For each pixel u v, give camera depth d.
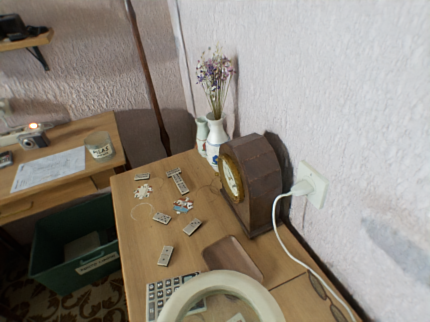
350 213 0.442
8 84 1.013
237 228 0.665
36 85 1.053
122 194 0.804
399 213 0.349
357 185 0.404
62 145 1.012
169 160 0.918
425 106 0.274
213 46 0.768
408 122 0.296
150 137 1.418
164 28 1.132
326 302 0.508
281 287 0.538
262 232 0.628
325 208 0.506
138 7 1.047
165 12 1.098
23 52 0.976
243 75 0.647
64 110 1.152
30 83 1.041
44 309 1.253
